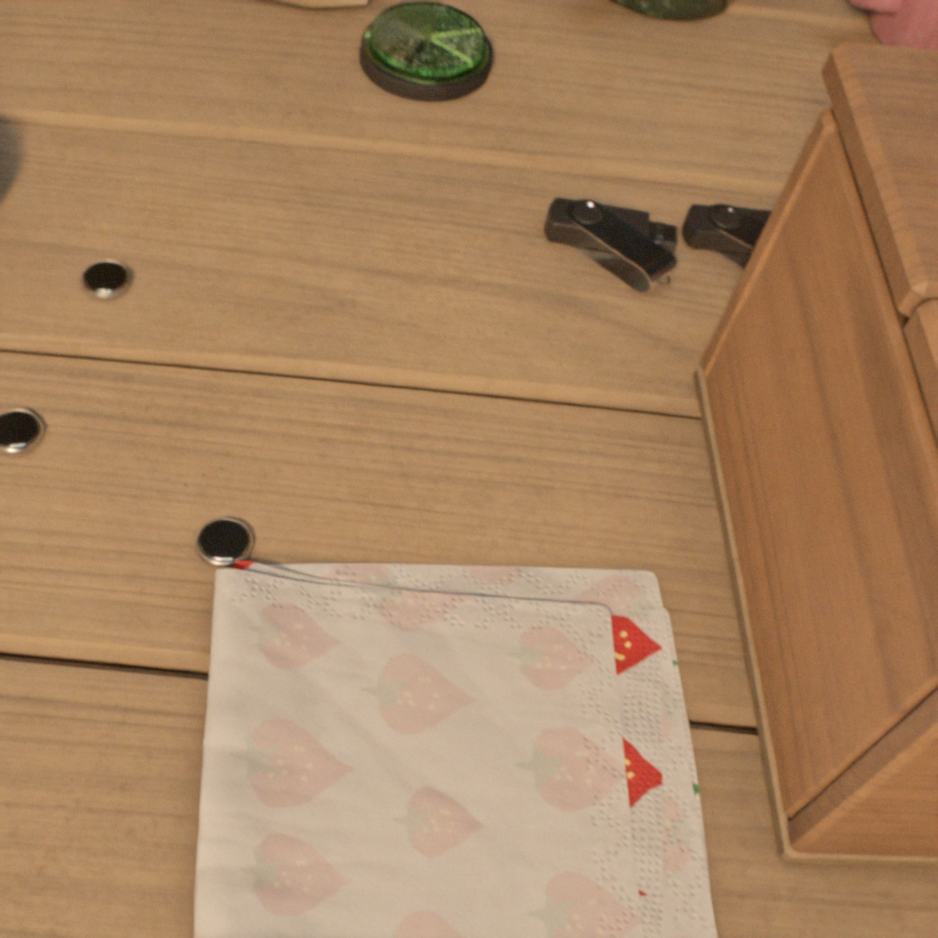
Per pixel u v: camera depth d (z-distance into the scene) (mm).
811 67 532
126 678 379
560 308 457
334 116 503
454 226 475
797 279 355
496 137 501
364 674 378
